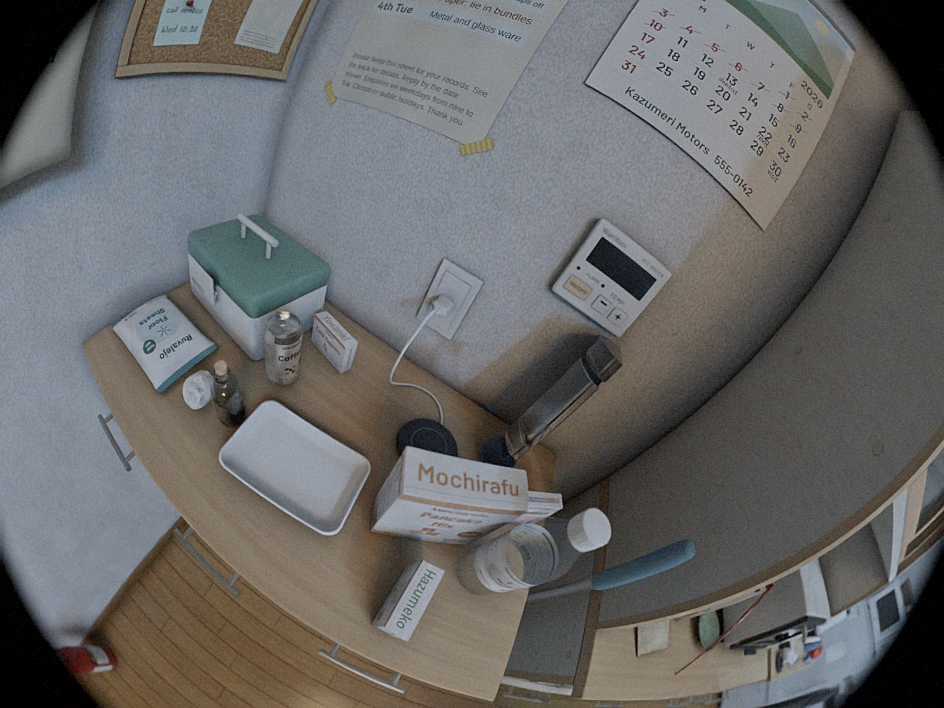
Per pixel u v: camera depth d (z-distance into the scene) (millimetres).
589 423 498
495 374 513
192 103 208
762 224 247
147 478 440
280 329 323
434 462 250
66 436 187
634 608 265
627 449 498
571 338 434
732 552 201
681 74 199
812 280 241
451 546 336
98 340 225
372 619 231
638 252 326
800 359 232
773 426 239
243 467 276
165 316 295
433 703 582
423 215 414
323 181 432
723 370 364
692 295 338
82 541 195
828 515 115
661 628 290
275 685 425
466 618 271
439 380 542
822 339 203
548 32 228
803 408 203
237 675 382
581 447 530
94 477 260
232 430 299
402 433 416
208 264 320
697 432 373
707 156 242
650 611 241
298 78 336
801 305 254
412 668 204
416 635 235
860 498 87
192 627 412
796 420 208
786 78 124
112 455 314
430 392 511
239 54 207
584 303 384
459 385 552
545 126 301
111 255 218
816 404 186
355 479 341
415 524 273
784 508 170
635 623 244
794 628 171
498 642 258
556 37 229
